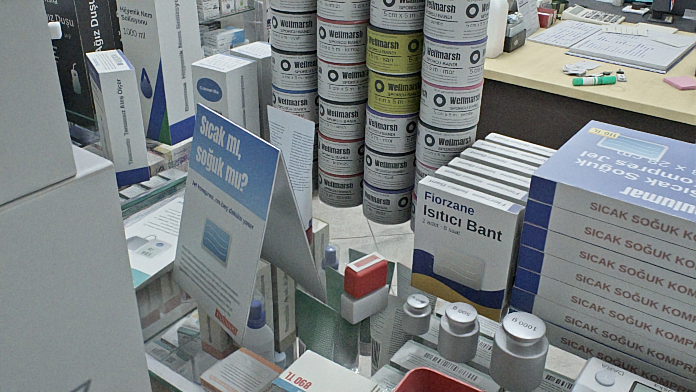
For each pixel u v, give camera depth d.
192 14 1.057
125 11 1.029
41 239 0.106
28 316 0.109
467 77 0.756
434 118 0.787
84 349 0.120
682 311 0.594
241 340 0.678
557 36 2.247
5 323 0.105
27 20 0.094
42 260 0.107
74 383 0.121
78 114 1.155
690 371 0.611
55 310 0.112
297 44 0.862
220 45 2.996
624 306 0.625
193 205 0.732
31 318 0.109
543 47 2.153
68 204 0.108
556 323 0.678
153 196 0.974
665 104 1.718
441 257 0.732
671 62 1.986
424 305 0.687
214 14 2.913
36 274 0.107
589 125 0.737
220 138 0.684
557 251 0.644
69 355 0.118
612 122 1.809
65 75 1.131
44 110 0.100
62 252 0.110
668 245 0.578
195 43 1.079
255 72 0.915
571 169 0.639
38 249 0.106
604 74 1.916
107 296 0.121
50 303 0.111
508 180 0.717
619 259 0.609
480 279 0.712
